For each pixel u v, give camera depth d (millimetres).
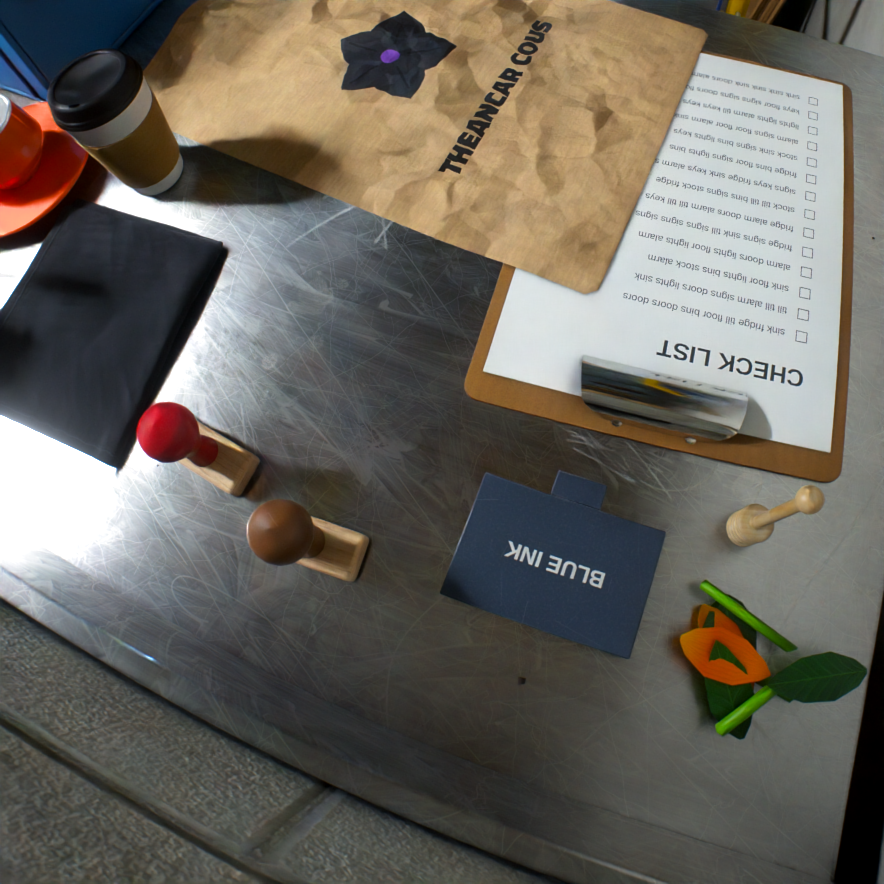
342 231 447
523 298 415
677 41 529
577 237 435
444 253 437
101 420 375
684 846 251
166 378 394
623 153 469
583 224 440
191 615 323
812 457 361
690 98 498
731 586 330
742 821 270
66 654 238
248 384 392
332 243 442
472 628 323
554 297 415
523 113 494
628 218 442
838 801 272
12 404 380
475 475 365
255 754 228
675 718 297
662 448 370
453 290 424
